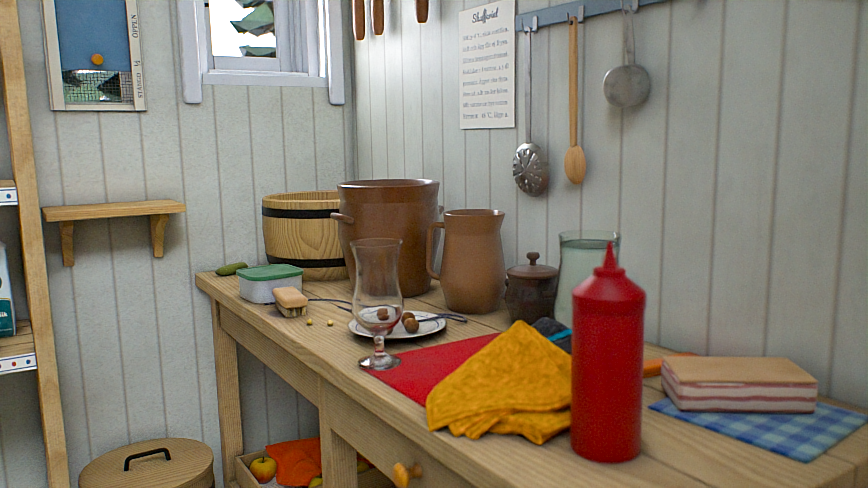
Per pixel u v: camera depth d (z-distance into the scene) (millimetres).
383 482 1811
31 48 1606
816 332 930
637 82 1097
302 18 2022
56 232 1683
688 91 1062
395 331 1237
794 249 944
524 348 889
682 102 1074
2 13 1303
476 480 763
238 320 1665
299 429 2105
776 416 857
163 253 1824
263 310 1432
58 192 1674
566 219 1323
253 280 1477
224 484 1922
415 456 920
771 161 960
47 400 1430
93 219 1723
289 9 2070
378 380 1012
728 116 1009
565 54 1280
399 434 954
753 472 723
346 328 1288
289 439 2092
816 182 910
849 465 734
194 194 1847
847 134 870
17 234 1639
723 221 1034
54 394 1435
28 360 1401
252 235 1948
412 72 1748
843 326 899
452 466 804
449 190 1659
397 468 897
